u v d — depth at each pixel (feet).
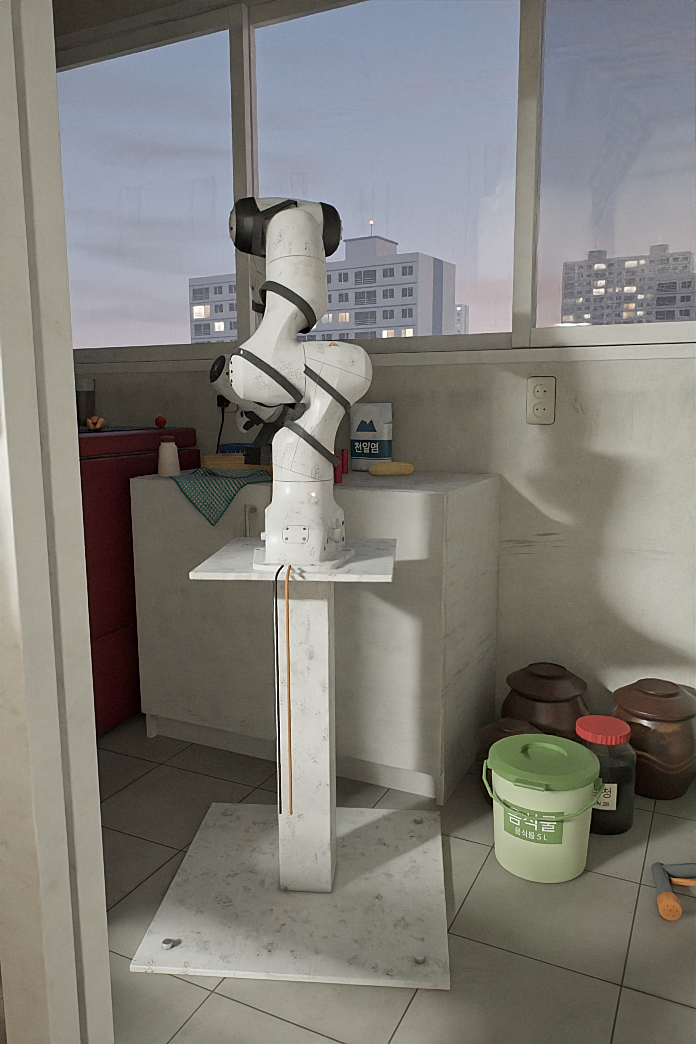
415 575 5.775
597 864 5.254
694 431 6.223
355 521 5.931
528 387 6.717
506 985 4.175
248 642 6.537
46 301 2.123
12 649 2.108
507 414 6.863
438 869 5.135
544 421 6.699
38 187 2.075
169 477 6.773
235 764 6.726
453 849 5.439
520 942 4.505
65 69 8.563
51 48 2.085
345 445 7.605
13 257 1.986
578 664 6.903
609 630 6.741
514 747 5.303
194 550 6.649
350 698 6.175
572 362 6.559
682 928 4.616
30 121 2.039
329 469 4.577
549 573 6.901
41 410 2.158
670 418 6.287
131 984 4.197
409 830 5.601
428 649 5.815
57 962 2.278
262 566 4.280
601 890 4.977
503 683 7.238
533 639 7.051
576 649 6.891
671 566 6.444
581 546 6.744
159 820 5.835
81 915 2.393
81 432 6.836
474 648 6.533
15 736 2.153
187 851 5.362
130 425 8.752
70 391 2.220
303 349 4.421
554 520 6.815
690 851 5.399
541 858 5.009
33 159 2.055
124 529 7.205
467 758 6.551
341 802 6.082
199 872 5.117
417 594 5.790
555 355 6.599
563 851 4.999
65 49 8.462
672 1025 3.903
